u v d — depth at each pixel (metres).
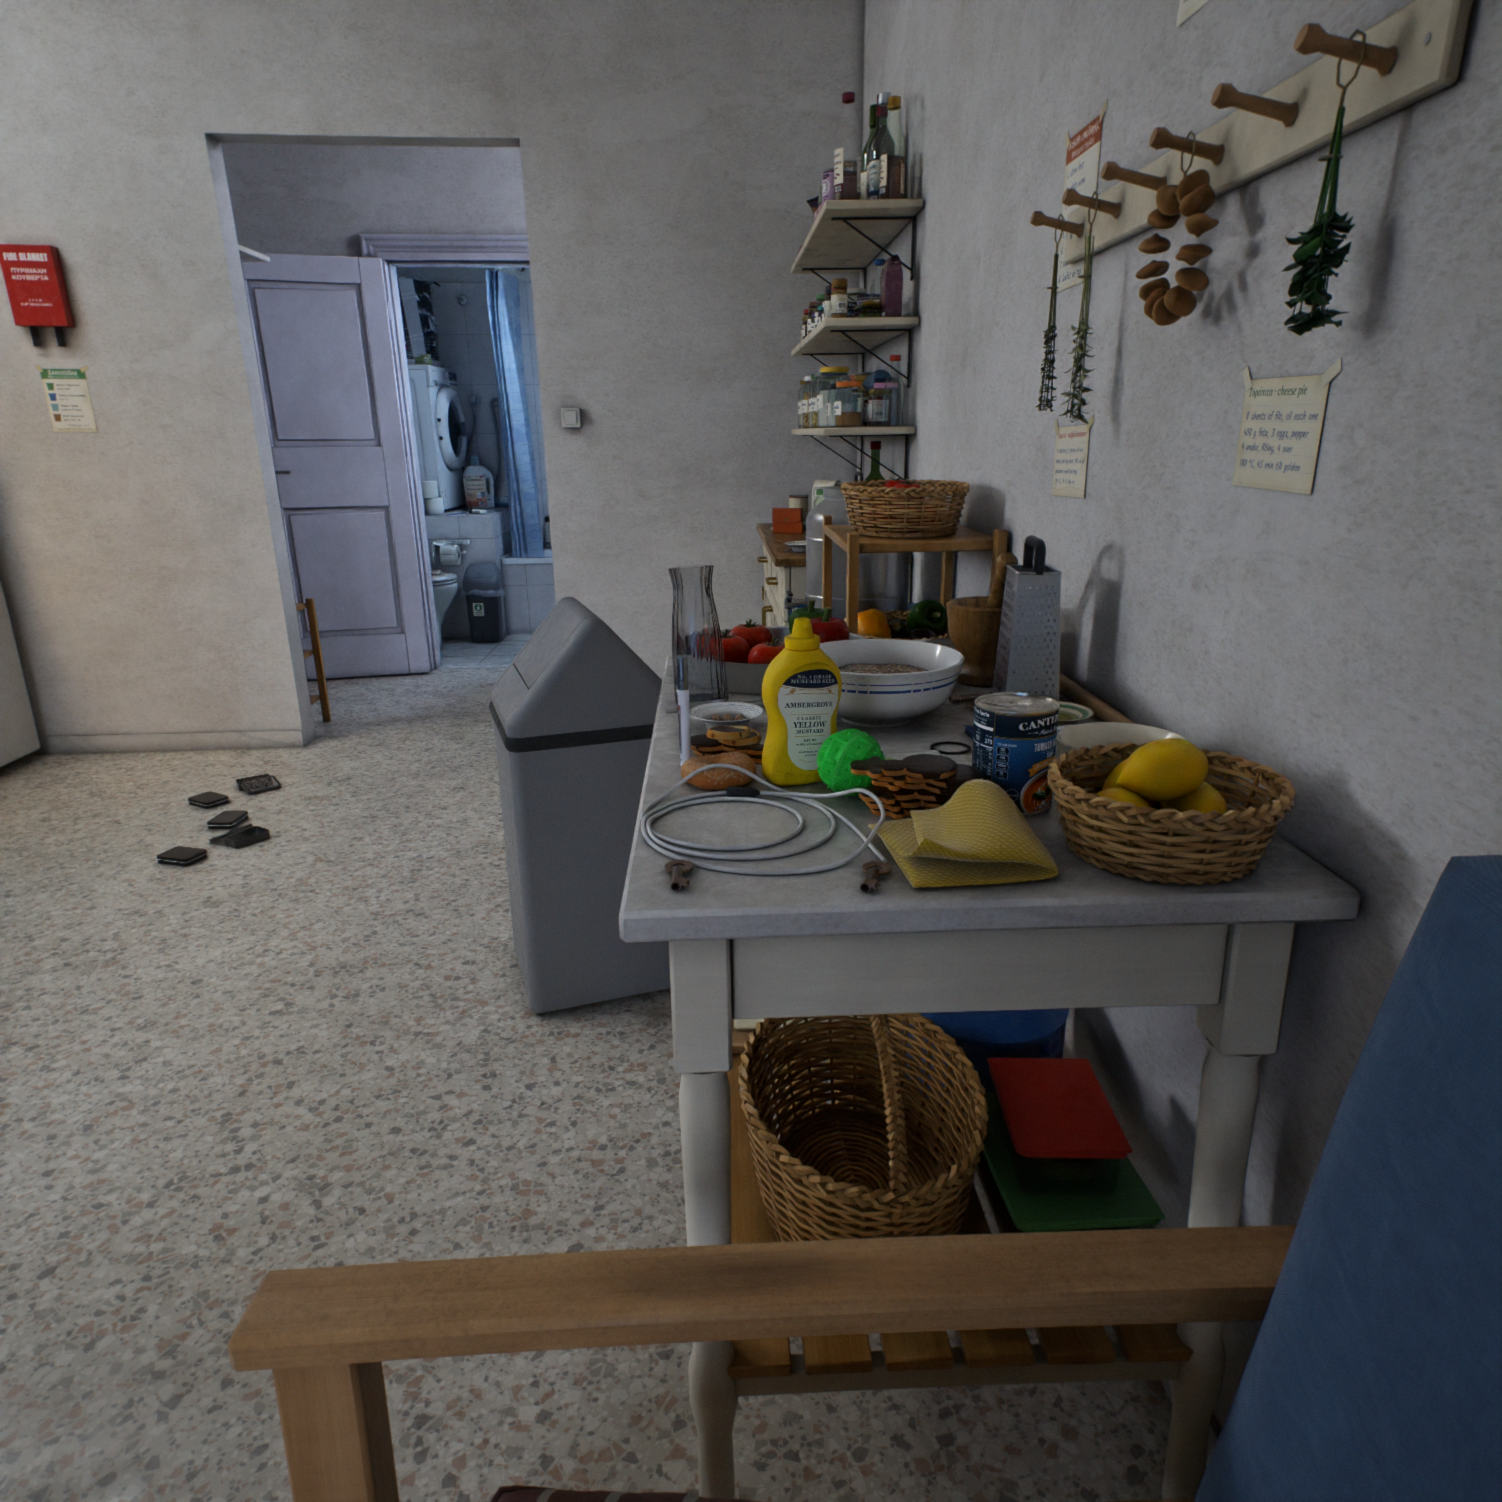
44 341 3.729
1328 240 0.878
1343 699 0.944
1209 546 1.184
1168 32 1.275
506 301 6.297
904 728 1.428
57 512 3.896
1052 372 1.575
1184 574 1.247
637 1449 1.290
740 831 1.067
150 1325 1.488
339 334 4.920
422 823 3.346
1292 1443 0.659
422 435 6.257
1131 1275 0.778
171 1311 1.509
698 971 0.952
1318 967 0.995
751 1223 1.295
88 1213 1.701
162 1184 1.759
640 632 4.119
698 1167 1.021
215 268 3.682
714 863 0.989
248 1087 2.009
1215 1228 0.822
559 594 4.061
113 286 3.686
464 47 3.522
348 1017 2.239
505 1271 0.788
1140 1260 0.791
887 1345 1.125
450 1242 1.616
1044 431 1.748
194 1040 2.169
